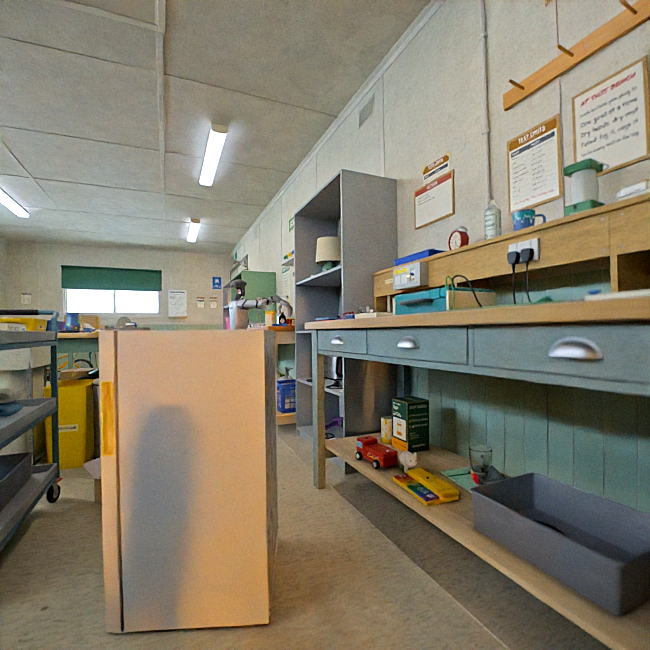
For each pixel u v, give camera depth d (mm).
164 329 7777
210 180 4035
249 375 1007
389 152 2367
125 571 976
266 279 4800
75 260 7124
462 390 1792
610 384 645
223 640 967
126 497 978
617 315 603
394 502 1765
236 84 2571
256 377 1008
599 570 756
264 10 1966
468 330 958
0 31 2038
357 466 1614
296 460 2368
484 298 1206
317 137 3306
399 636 975
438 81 1928
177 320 7890
